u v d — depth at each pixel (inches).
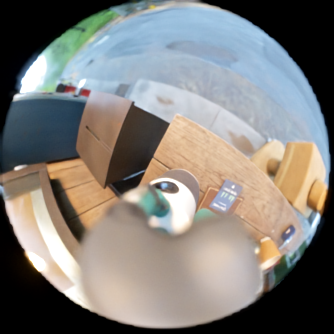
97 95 8.02
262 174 6.89
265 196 6.84
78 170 15.91
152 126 11.16
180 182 7.03
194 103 39.87
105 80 60.27
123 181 19.90
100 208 12.89
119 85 54.38
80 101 11.71
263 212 6.97
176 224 5.00
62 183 11.25
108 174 8.96
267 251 4.19
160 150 10.79
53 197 6.17
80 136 10.45
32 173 5.10
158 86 44.56
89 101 8.81
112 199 15.74
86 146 9.87
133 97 51.52
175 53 36.05
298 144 7.41
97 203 13.27
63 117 10.39
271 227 6.25
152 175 11.71
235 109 33.24
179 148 9.95
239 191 7.87
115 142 7.57
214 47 26.04
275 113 23.76
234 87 30.56
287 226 4.63
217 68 30.83
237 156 7.84
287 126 21.22
